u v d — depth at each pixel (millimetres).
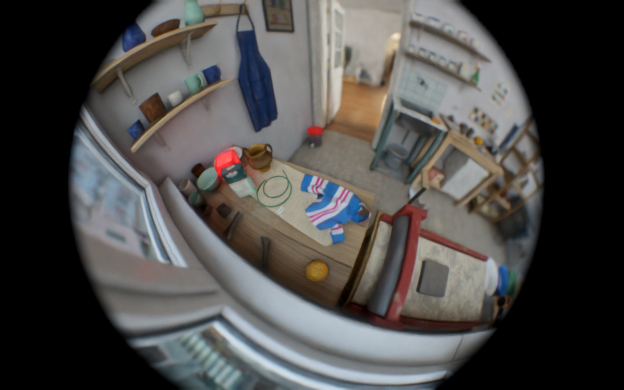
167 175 515
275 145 1402
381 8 1496
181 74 358
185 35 200
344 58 3522
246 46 538
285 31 703
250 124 976
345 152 1821
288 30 712
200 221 351
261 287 250
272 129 1249
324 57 1250
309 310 217
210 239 317
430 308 251
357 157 1754
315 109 1785
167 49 212
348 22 2535
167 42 161
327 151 1848
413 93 965
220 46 434
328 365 109
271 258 438
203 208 552
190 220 352
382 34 2413
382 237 460
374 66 3571
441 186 1193
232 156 539
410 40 569
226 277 259
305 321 202
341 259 423
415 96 974
